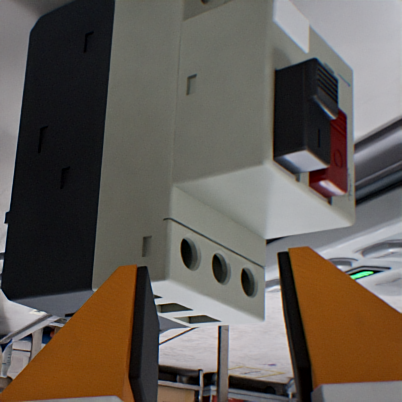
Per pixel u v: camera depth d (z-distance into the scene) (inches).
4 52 9.84
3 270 8.16
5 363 143.58
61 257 7.60
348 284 5.00
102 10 8.25
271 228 7.73
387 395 3.97
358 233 14.02
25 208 8.20
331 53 7.56
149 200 7.02
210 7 7.84
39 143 8.37
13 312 25.02
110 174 7.46
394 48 9.08
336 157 6.91
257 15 6.78
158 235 6.83
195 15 7.59
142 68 7.58
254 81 6.59
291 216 7.36
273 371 215.44
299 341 4.76
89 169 7.69
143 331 5.20
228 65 6.84
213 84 6.89
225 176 6.59
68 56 8.43
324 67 6.45
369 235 13.88
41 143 8.39
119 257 7.07
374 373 4.28
